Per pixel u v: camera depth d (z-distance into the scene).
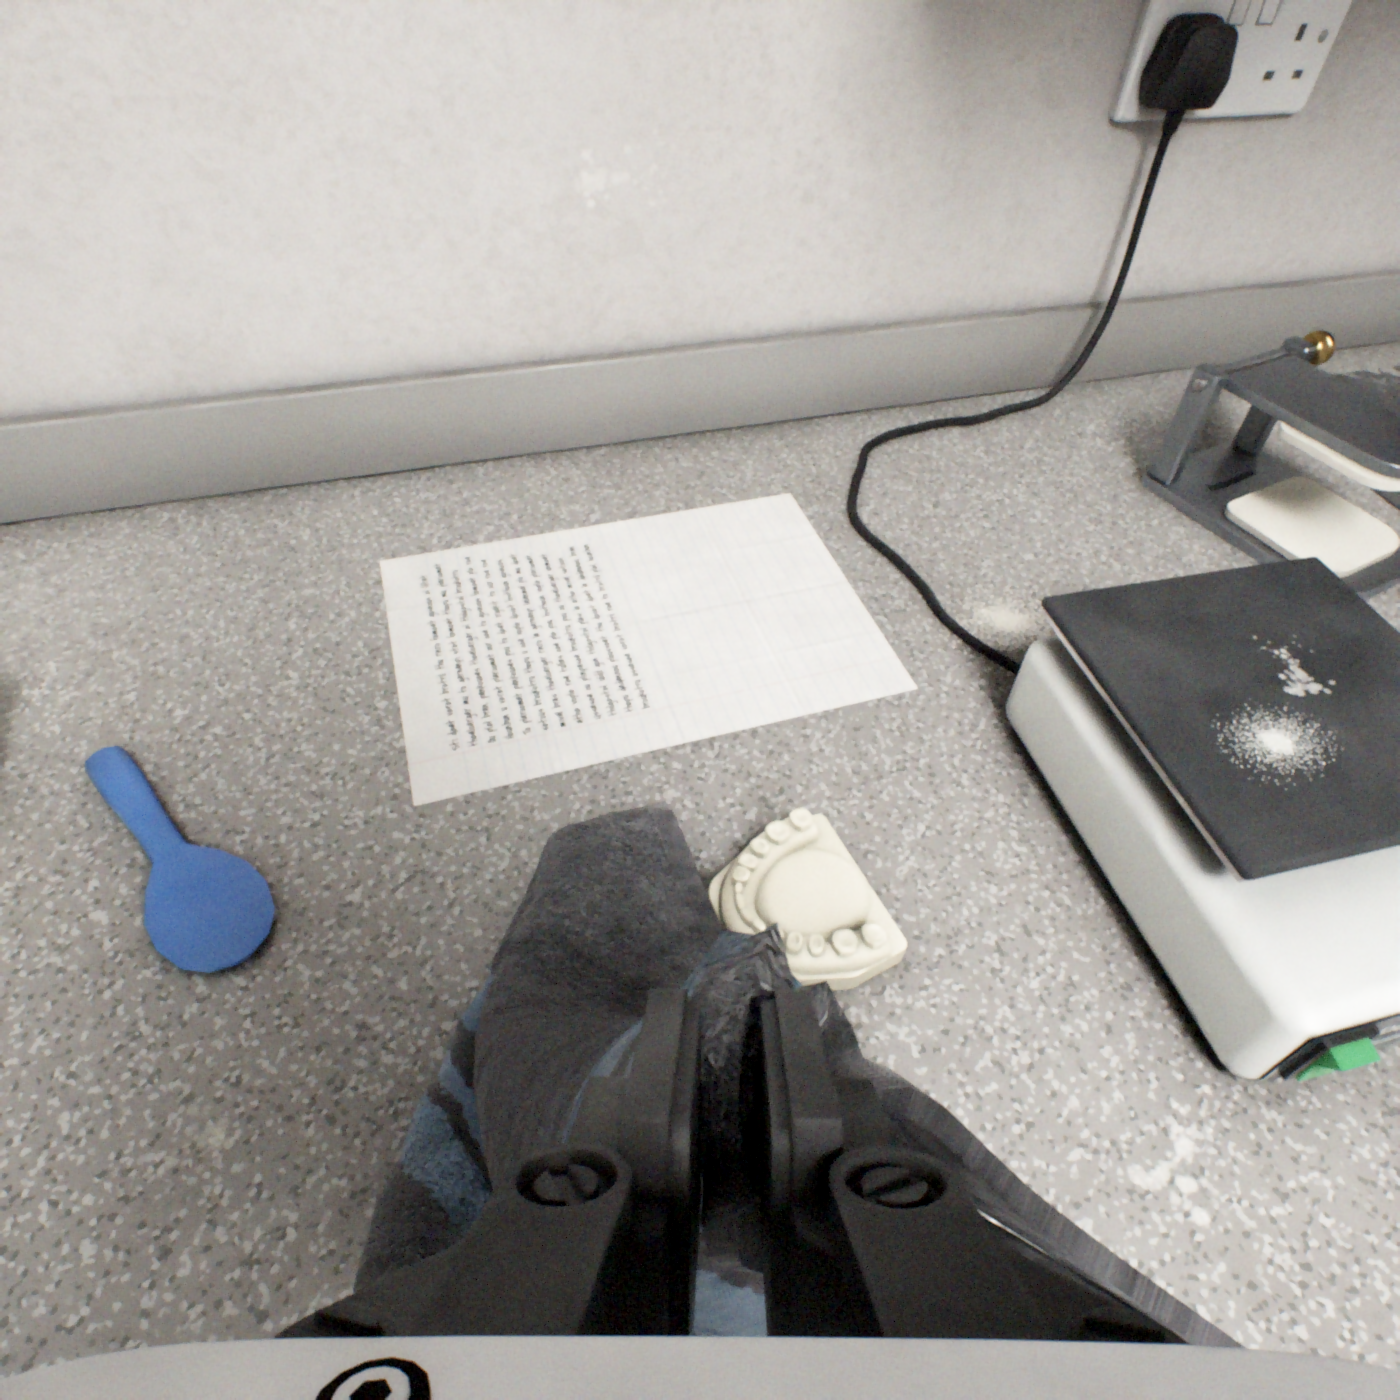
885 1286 0.070
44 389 0.492
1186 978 0.342
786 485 0.590
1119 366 0.701
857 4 0.481
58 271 0.456
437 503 0.559
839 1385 0.051
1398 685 0.368
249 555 0.518
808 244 0.566
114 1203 0.297
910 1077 0.336
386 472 0.576
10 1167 0.302
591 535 0.545
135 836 0.382
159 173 0.440
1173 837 0.343
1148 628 0.384
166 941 0.353
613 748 0.435
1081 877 0.399
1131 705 0.353
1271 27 0.551
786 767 0.432
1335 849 0.312
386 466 0.573
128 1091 0.320
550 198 0.502
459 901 0.376
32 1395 0.051
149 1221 0.294
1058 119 0.559
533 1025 0.282
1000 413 0.658
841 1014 0.138
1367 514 0.575
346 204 0.474
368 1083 0.326
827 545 0.550
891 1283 0.070
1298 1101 0.337
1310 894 0.326
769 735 0.445
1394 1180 0.320
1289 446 0.653
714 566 0.531
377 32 0.428
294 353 0.519
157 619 0.480
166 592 0.494
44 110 0.411
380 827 0.399
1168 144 0.569
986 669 0.484
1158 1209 0.310
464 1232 0.268
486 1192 0.285
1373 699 0.362
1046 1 0.509
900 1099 0.131
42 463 0.508
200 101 0.426
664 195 0.519
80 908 0.366
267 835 0.393
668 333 0.580
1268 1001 0.305
